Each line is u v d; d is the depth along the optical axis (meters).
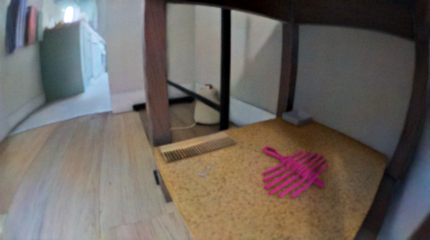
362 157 0.240
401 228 0.081
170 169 0.238
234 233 0.144
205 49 0.934
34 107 1.116
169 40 0.958
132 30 0.828
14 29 0.520
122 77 0.903
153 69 0.257
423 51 0.093
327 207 0.158
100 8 3.707
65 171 0.422
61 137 0.639
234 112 0.782
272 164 0.248
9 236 0.117
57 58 1.350
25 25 0.718
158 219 0.322
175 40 0.975
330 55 0.351
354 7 0.205
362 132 0.310
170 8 0.877
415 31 0.095
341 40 0.308
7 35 0.468
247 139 0.323
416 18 0.079
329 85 0.377
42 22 0.992
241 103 0.723
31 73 1.039
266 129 0.364
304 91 0.456
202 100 0.526
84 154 0.528
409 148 0.157
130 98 0.958
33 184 0.323
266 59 0.563
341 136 0.324
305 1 0.307
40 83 1.276
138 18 0.815
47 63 1.290
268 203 0.178
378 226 0.119
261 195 0.191
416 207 0.069
